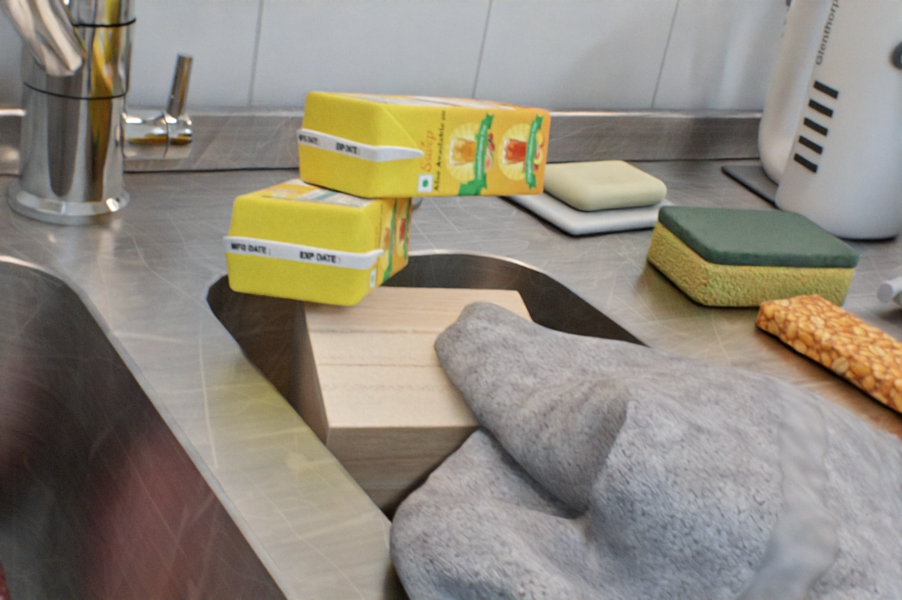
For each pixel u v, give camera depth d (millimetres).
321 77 738
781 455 421
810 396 480
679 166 886
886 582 376
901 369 590
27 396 582
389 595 394
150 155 634
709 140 906
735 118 910
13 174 656
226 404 482
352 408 488
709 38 882
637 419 394
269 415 480
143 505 485
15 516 602
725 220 690
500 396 470
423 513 393
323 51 731
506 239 695
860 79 759
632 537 387
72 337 553
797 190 810
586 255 695
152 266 583
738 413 434
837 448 446
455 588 375
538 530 399
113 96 632
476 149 571
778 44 920
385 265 570
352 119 541
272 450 458
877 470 460
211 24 688
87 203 612
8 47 638
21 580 609
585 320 639
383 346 527
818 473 424
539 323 667
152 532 478
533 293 668
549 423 439
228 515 420
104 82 589
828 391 588
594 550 407
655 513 380
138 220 629
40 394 577
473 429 492
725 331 632
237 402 485
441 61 776
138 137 624
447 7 761
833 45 774
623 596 393
